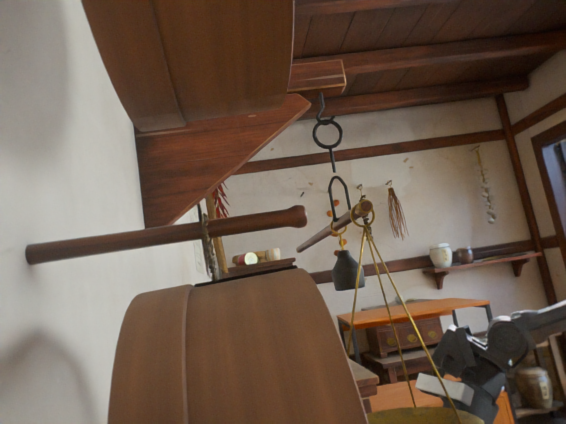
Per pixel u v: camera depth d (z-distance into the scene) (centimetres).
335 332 20.1
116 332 43.2
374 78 305.2
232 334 20.5
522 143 359.7
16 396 23.4
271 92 27.9
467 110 376.5
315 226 346.4
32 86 31.2
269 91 27.7
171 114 27.6
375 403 218.7
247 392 18.2
